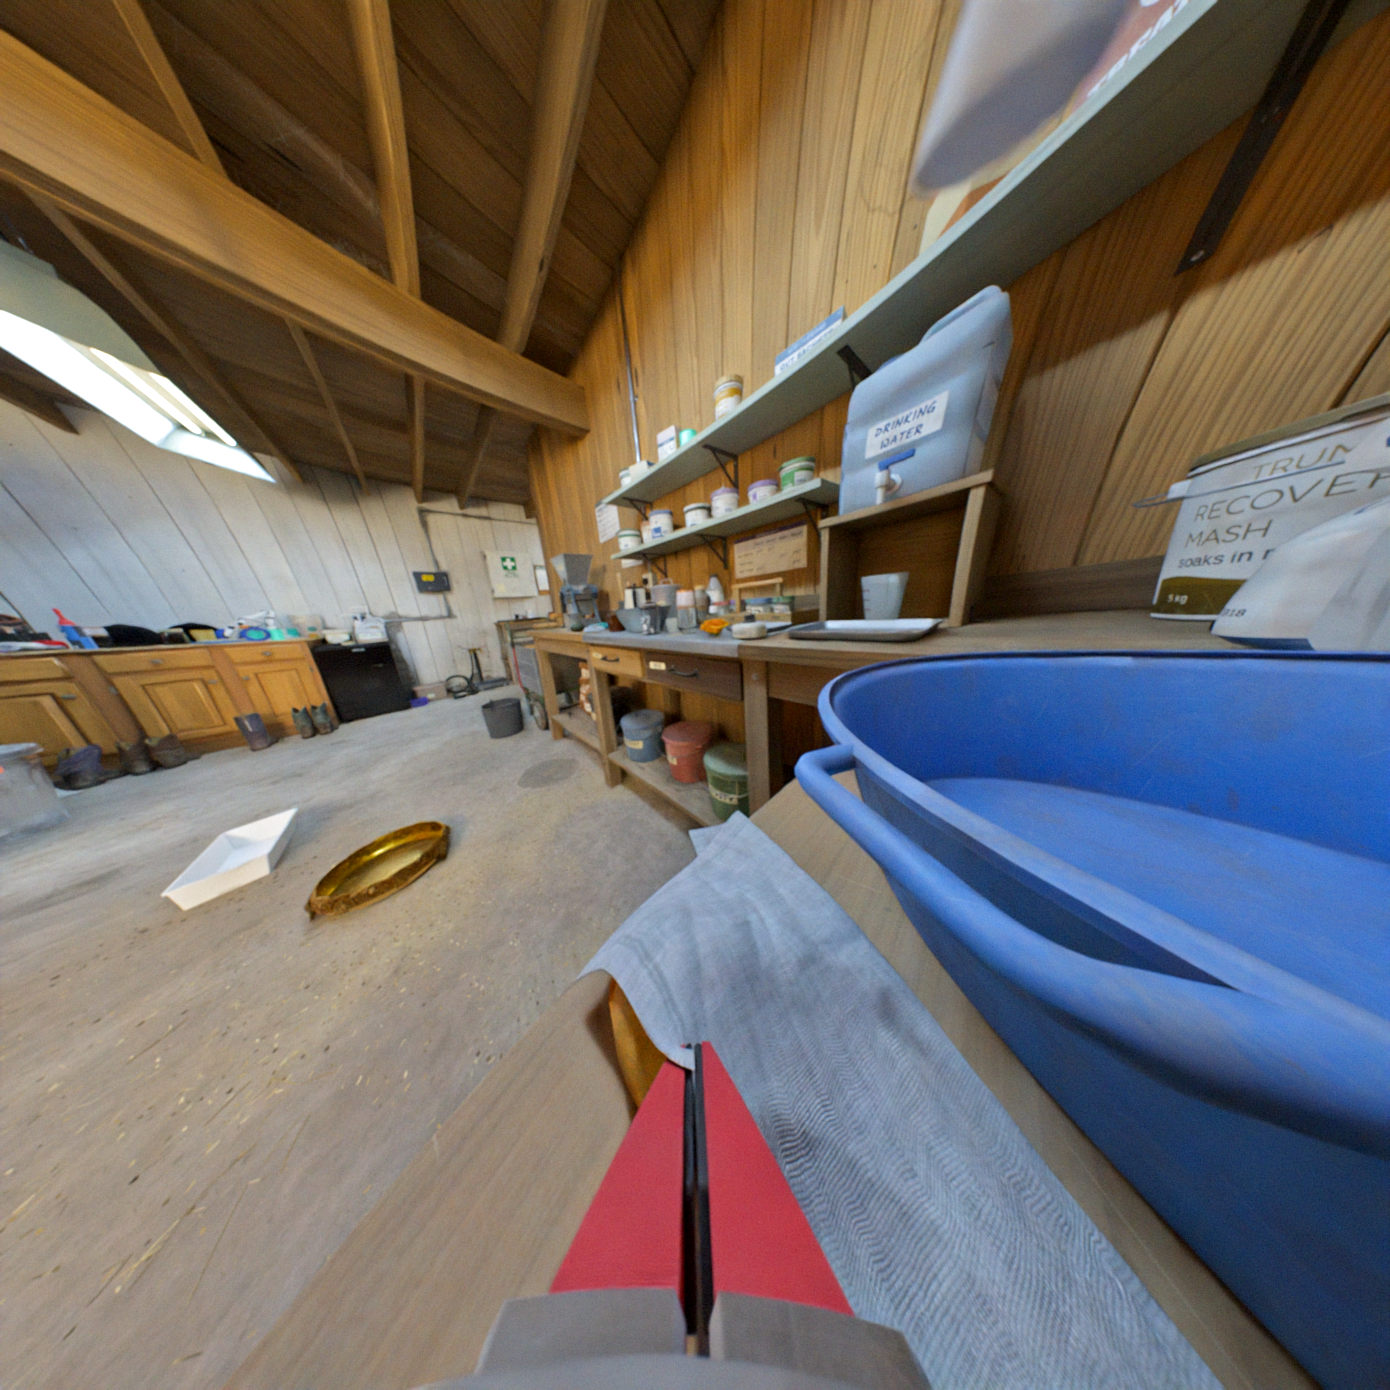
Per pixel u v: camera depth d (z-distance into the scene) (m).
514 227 1.490
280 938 1.102
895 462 0.670
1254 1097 0.053
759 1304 0.051
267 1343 0.105
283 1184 0.687
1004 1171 0.101
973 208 0.634
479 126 1.281
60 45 1.313
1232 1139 0.082
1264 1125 0.077
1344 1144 0.054
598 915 0.985
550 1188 0.109
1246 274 0.632
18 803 1.977
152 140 1.249
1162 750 0.233
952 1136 0.104
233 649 2.815
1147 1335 0.091
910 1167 0.101
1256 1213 0.086
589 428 2.082
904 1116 0.106
